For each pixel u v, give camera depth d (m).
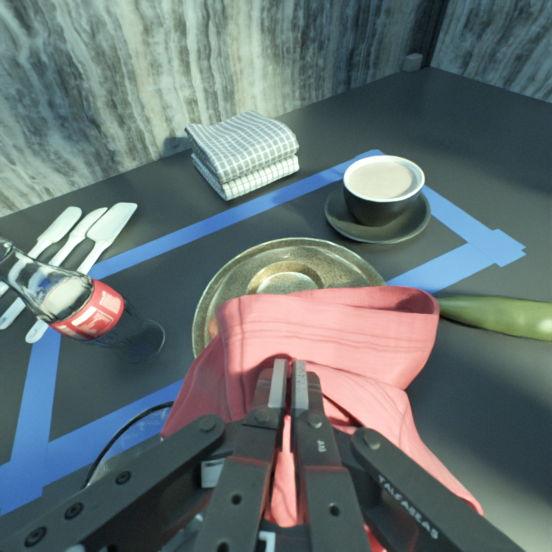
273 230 0.360
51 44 0.366
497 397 0.207
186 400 0.109
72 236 0.409
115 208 0.426
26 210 0.500
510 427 0.195
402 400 0.152
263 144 0.373
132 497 0.060
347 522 0.053
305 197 0.391
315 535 0.050
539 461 0.182
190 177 0.476
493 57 0.481
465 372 0.221
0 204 0.485
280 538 0.054
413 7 0.516
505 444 0.190
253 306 0.134
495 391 0.210
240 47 0.454
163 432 0.098
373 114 0.506
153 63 0.424
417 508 0.060
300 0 0.439
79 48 0.380
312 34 0.482
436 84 0.538
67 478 0.221
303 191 0.399
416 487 0.065
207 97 0.490
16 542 0.051
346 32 0.502
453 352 0.232
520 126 0.409
